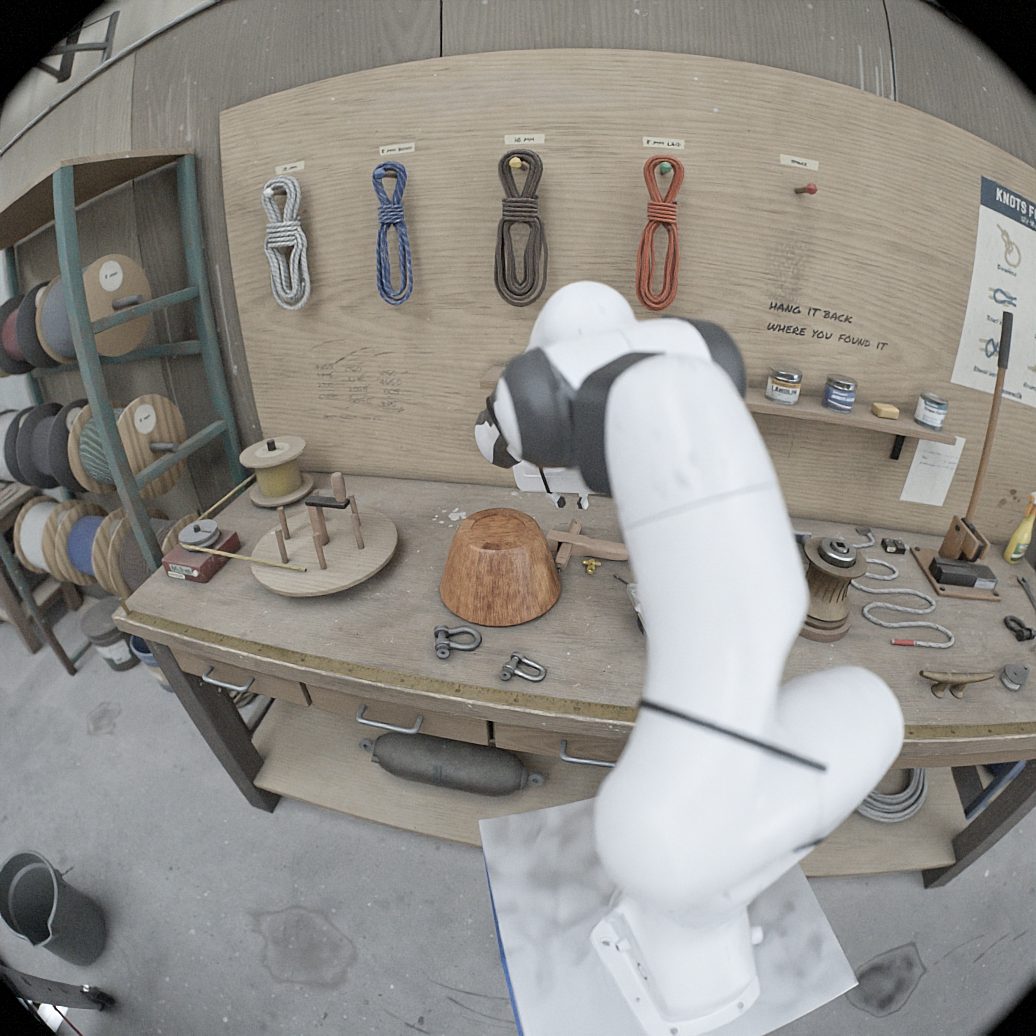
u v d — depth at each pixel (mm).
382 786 1423
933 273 892
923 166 759
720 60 762
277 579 1020
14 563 1558
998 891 1028
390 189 1056
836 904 1188
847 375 1086
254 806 1504
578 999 434
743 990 388
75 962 845
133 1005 832
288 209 1051
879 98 702
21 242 1238
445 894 1320
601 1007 425
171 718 1783
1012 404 984
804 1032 869
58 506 1540
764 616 282
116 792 1462
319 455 1511
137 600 1030
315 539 1010
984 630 914
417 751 1380
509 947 489
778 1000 401
